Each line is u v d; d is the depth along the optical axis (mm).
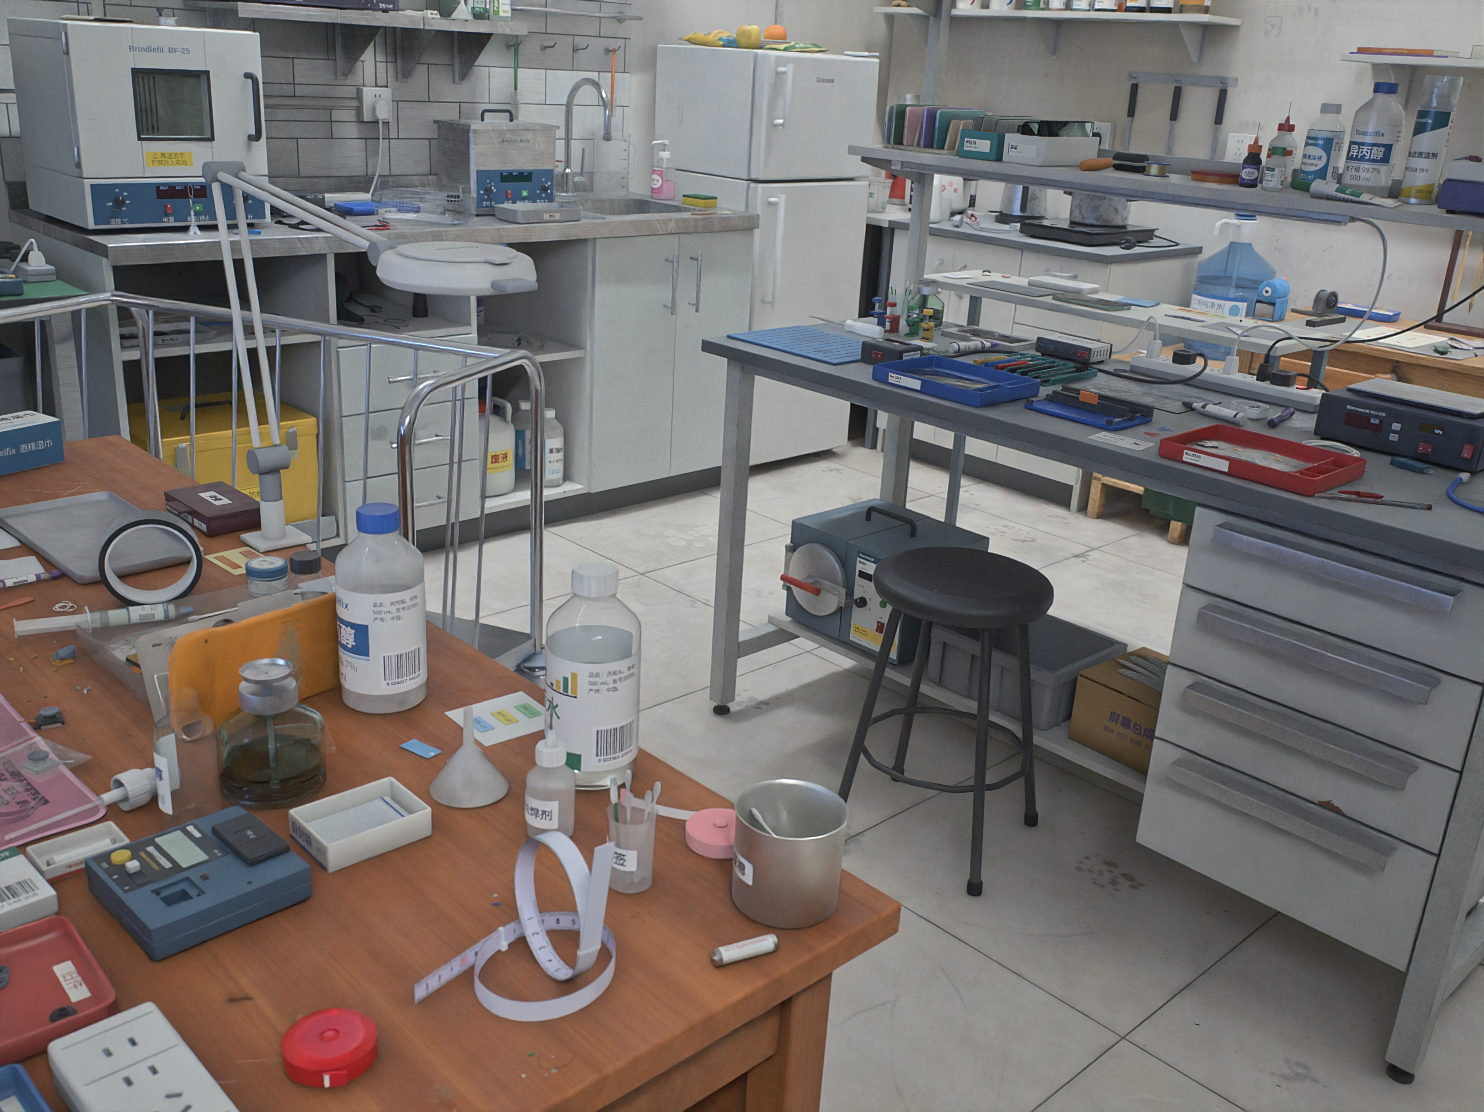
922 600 2151
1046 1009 1989
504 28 3642
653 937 873
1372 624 1781
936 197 4425
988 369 2326
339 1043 744
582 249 3649
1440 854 1775
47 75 2833
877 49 4997
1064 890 2282
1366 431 2031
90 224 2838
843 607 2710
